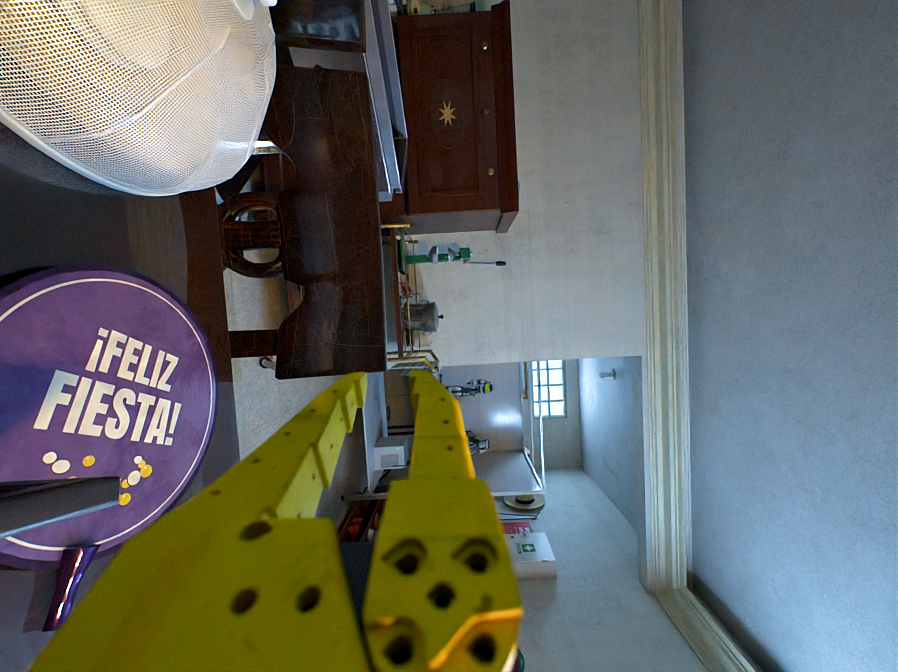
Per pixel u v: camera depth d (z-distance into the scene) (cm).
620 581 254.2
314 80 53.7
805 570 154.5
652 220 224.0
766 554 174.5
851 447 133.4
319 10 54.5
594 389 389.7
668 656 197.7
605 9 220.7
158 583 5.3
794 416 155.7
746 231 175.8
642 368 233.4
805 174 145.0
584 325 231.9
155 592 5.2
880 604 126.7
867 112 122.4
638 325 231.8
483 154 181.7
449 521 5.6
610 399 348.8
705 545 219.5
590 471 416.5
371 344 57.7
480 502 6.0
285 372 54.1
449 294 231.1
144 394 31.6
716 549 209.8
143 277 32.2
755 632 184.0
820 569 147.8
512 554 267.9
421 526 5.5
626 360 310.6
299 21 53.2
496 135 181.2
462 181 182.5
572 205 227.6
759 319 171.0
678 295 214.9
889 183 117.4
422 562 5.2
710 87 194.4
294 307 185.4
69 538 25.3
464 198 183.0
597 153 225.6
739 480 189.2
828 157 135.8
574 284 230.4
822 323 141.5
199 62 26.7
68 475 25.4
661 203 218.7
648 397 233.6
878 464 124.9
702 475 218.7
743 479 186.4
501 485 310.6
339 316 58.0
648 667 192.3
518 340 232.6
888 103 116.5
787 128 151.6
